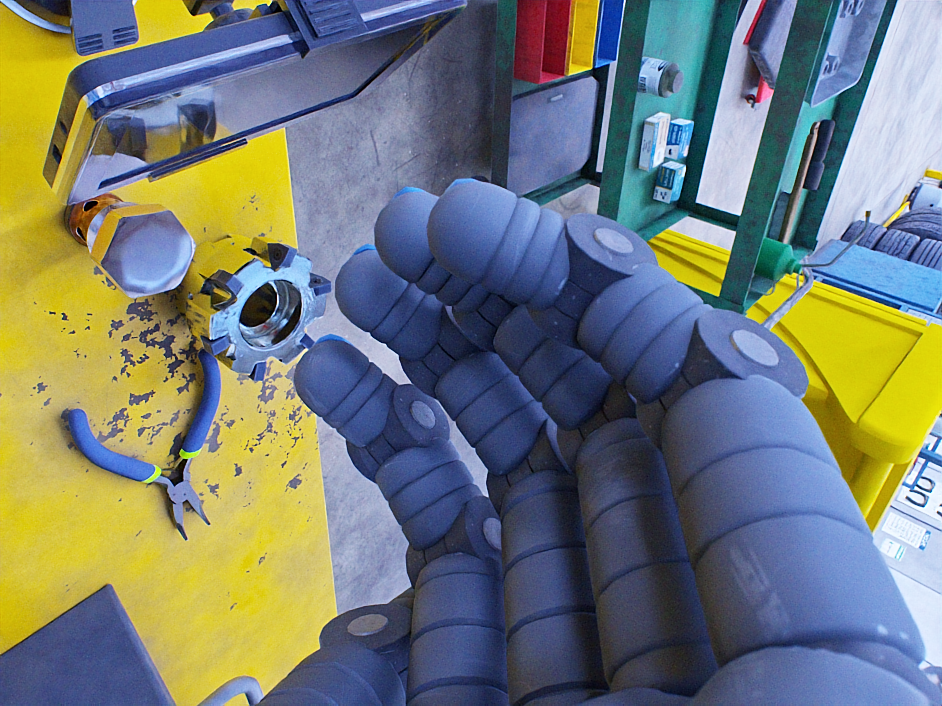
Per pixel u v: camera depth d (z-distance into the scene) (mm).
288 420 495
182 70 174
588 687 116
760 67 2383
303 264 382
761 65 2362
